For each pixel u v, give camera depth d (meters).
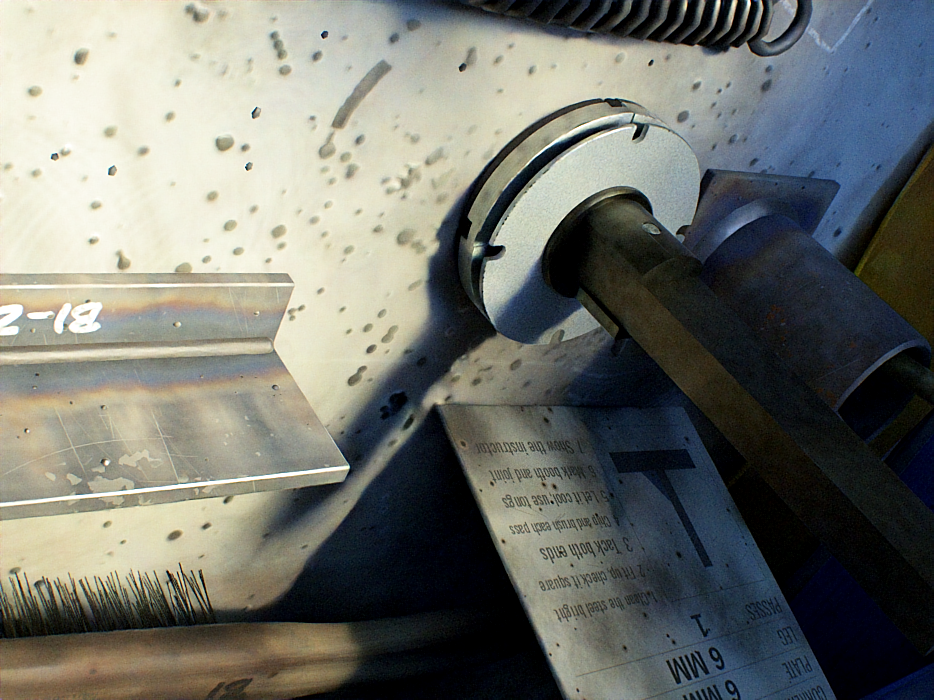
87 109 0.238
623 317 0.318
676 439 0.461
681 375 0.301
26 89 0.226
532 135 0.314
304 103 0.270
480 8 0.278
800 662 0.415
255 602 0.408
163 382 0.280
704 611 0.399
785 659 0.410
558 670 0.336
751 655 0.399
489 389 0.395
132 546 0.348
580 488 0.401
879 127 0.420
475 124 0.305
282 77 0.261
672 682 0.363
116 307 0.273
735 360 0.292
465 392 0.389
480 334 0.371
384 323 0.341
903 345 0.353
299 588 0.417
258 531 0.379
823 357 0.359
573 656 0.344
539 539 0.370
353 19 0.260
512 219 0.312
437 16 0.273
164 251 0.277
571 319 0.361
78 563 0.339
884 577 0.251
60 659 0.307
